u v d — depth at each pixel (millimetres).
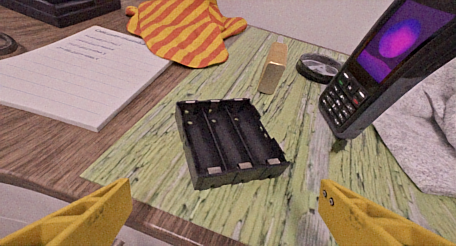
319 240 147
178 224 141
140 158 166
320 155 200
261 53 319
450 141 223
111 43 261
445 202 188
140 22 308
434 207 183
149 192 149
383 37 177
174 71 256
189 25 310
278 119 224
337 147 211
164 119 198
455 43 140
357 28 350
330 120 223
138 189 149
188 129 191
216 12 353
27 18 277
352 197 90
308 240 145
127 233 184
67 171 152
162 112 203
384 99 172
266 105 237
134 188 149
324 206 102
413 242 73
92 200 85
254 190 164
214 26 313
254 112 200
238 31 340
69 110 180
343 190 94
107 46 255
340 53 374
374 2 324
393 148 215
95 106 188
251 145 191
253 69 285
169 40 285
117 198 94
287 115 231
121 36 276
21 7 273
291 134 212
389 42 172
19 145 161
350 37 361
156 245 181
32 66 209
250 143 193
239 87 252
